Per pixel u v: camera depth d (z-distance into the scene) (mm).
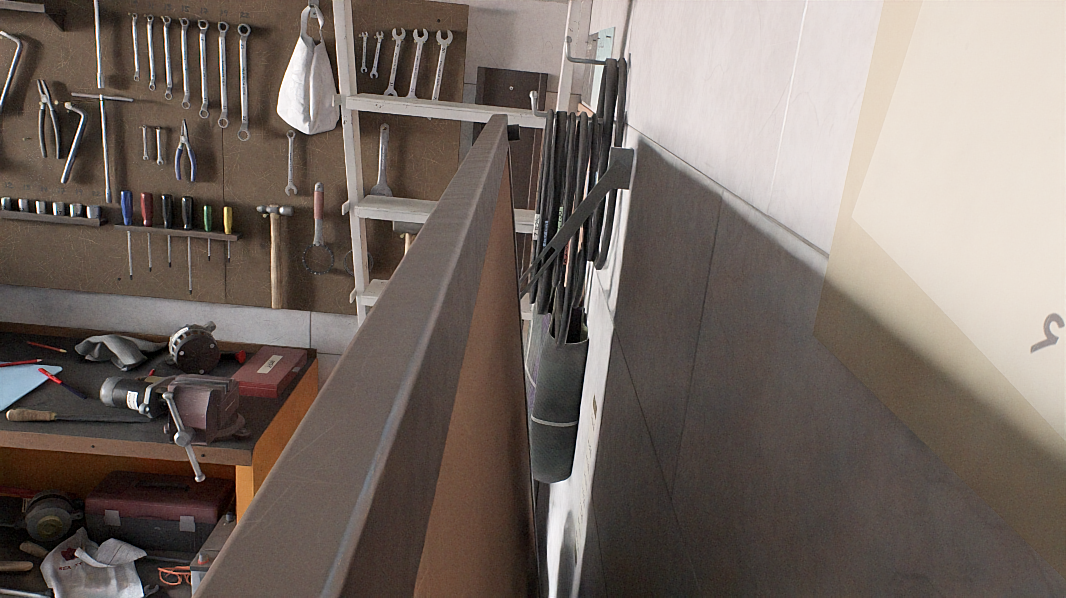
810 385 418
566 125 1230
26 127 2207
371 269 2340
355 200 1556
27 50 2146
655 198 926
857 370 357
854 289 367
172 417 1789
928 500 296
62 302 2398
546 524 2141
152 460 2545
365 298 1678
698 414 643
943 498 287
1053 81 241
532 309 1689
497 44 2190
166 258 2323
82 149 2226
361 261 1659
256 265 2332
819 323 404
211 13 2123
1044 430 232
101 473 2557
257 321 2423
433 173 2258
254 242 2312
